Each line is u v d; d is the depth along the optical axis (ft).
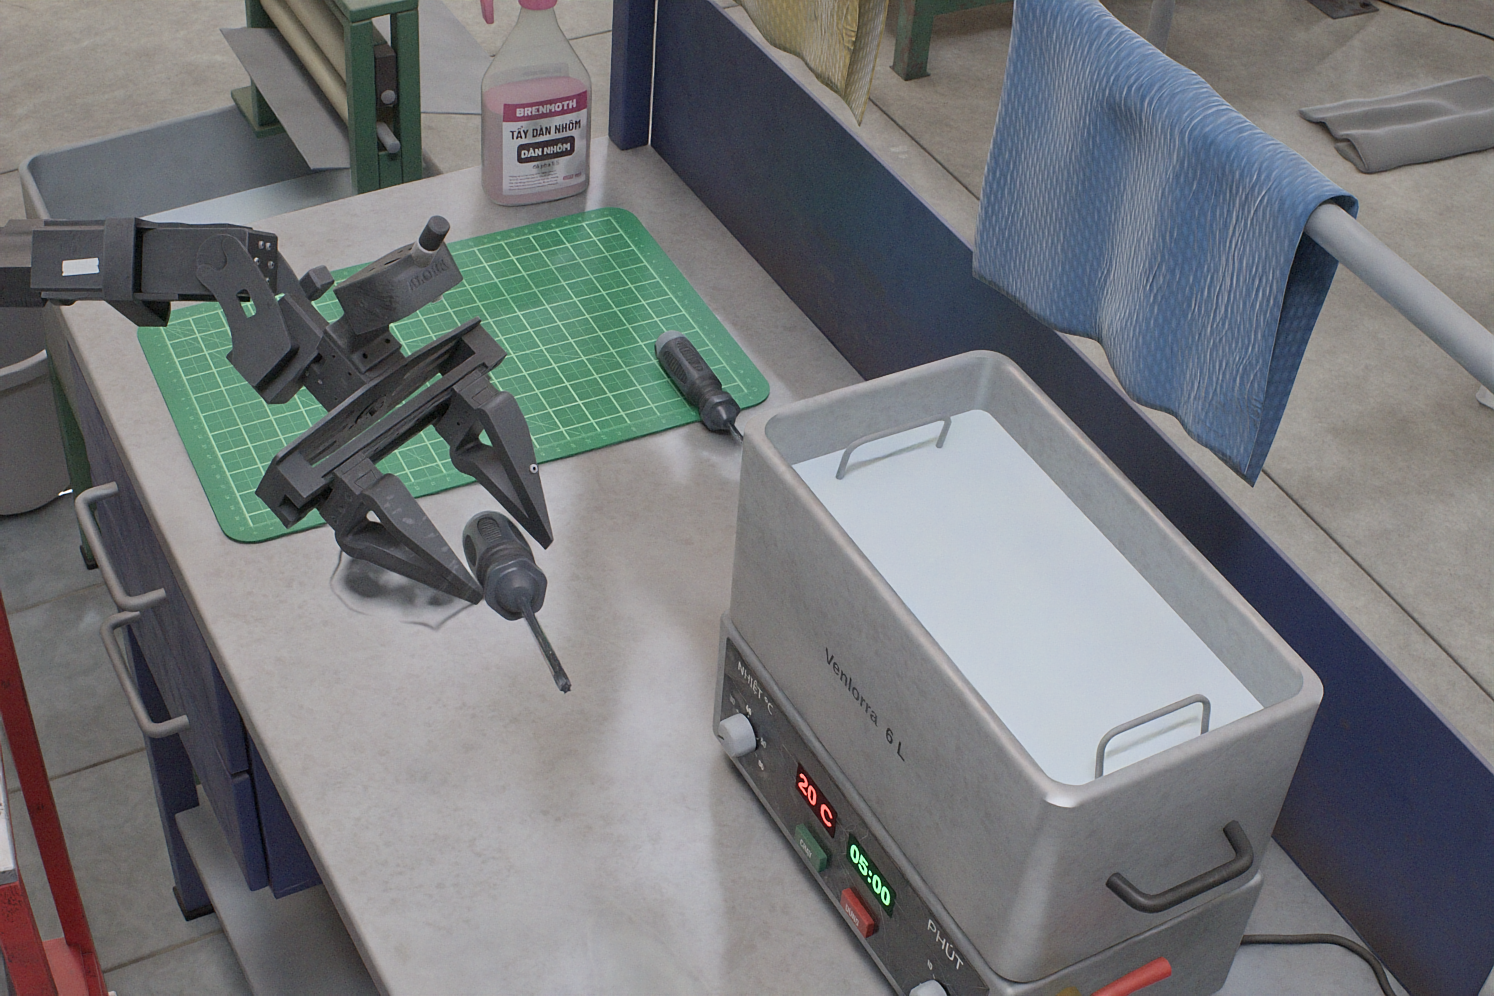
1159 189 3.721
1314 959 4.300
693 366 5.413
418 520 3.335
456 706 4.632
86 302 5.598
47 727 8.142
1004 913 3.593
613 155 6.316
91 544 5.368
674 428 5.392
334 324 3.347
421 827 4.373
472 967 4.123
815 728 4.071
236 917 6.847
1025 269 4.216
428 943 4.156
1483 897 3.946
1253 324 3.639
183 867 7.338
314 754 4.493
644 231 6.010
